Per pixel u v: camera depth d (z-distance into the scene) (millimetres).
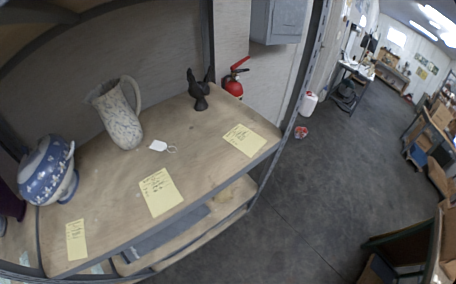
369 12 1693
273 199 1254
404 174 1244
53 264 142
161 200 317
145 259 517
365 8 1394
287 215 1147
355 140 1718
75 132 402
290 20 578
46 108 272
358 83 3251
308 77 293
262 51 782
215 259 928
